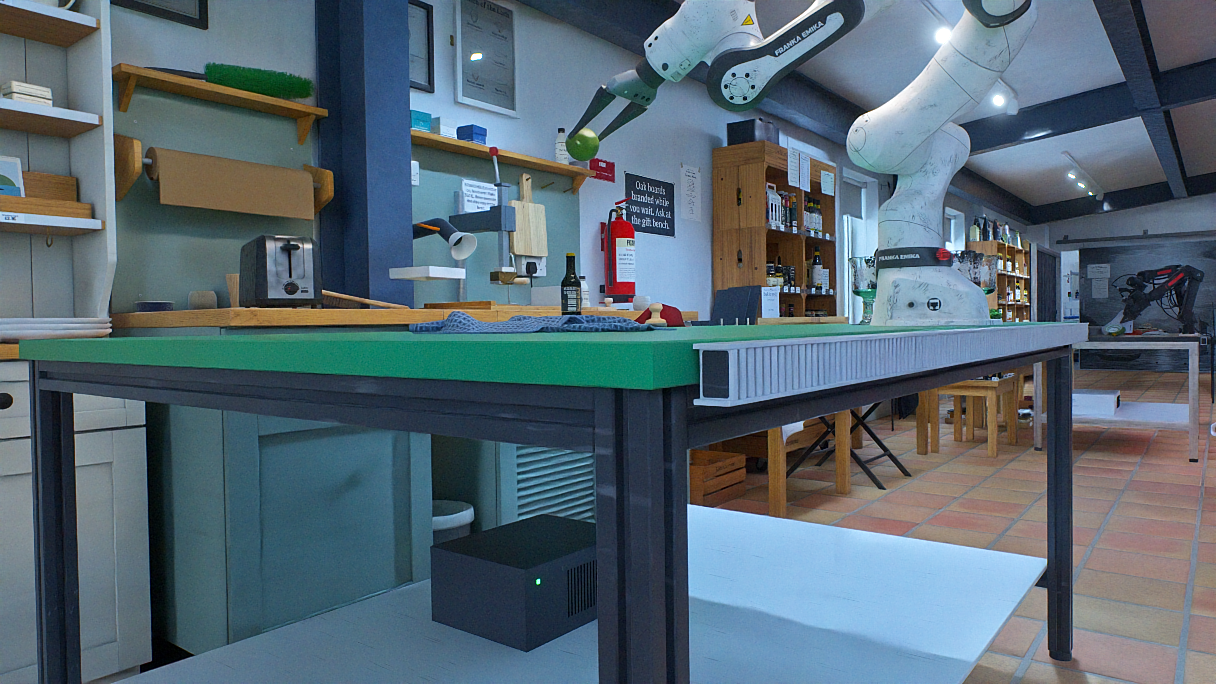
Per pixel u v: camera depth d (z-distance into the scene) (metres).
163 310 2.096
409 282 2.550
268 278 1.866
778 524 2.411
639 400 0.552
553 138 3.532
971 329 1.074
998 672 1.915
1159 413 5.021
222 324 1.746
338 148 2.624
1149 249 11.914
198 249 2.285
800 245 4.780
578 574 1.612
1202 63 5.734
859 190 6.858
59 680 1.333
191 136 2.270
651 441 0.551
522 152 3.376
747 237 4.444
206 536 1.816
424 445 2.180
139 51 2.183
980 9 1.179
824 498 3.812
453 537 2.326
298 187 2.388
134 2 2.155
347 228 2.625
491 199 3.198
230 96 2.274
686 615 0.586
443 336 0.941
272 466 1.840
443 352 0.664
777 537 2.267
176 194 2.110
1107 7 3.974
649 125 4.124
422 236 2.686
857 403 0.852
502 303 3.250
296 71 2.553
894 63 5.141
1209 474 4.247
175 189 2.108
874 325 1.463
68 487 1.343
